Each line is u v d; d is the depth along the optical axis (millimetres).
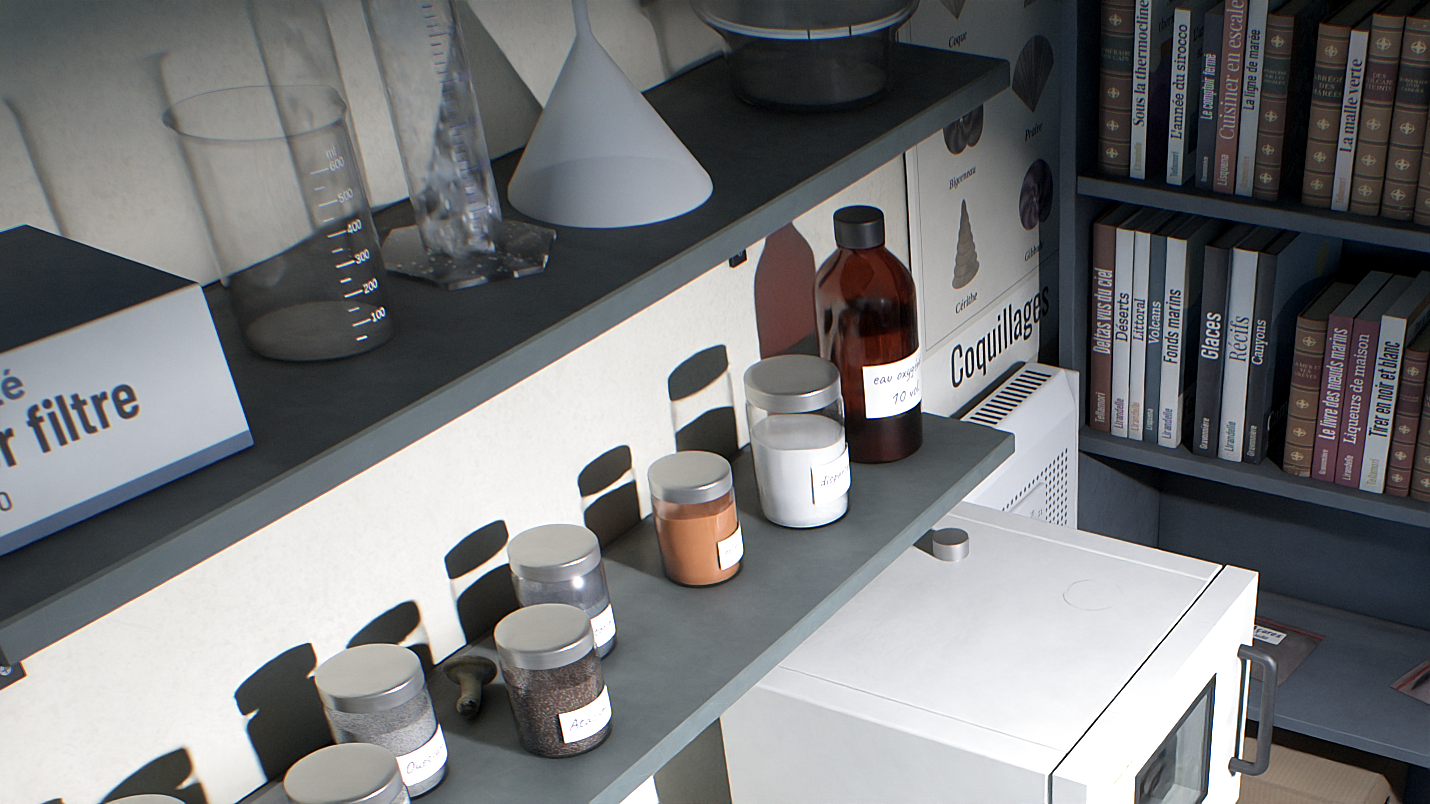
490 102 1342
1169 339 2169
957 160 1955
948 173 1945
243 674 1282
